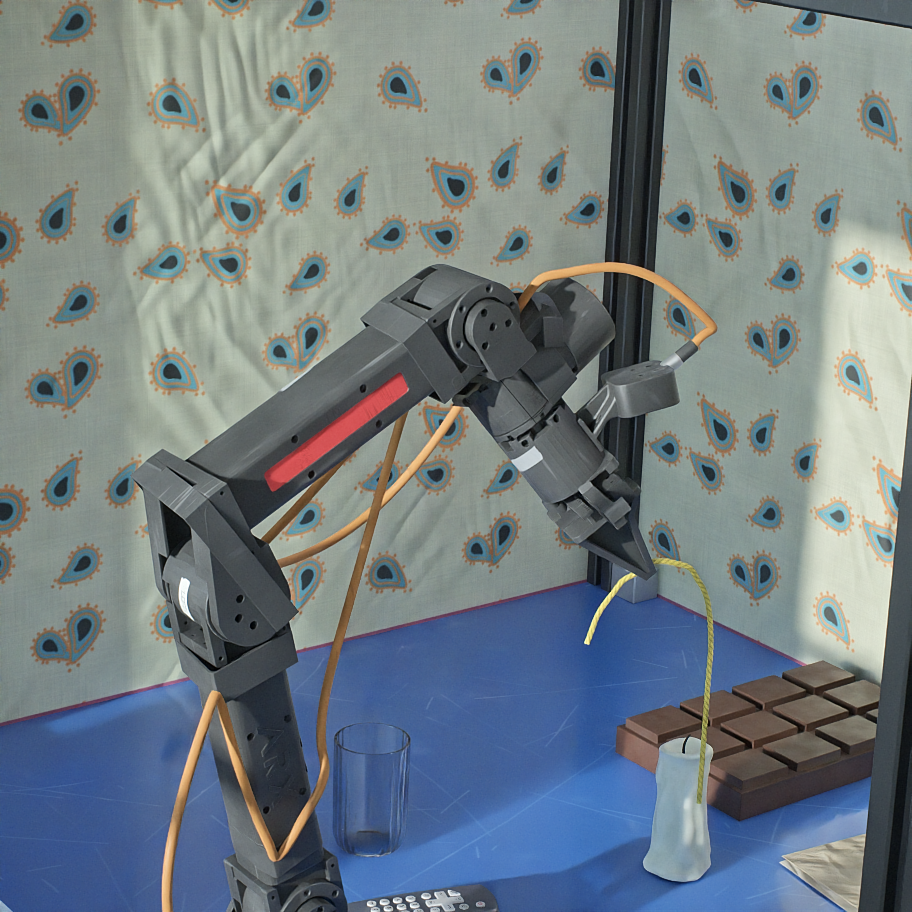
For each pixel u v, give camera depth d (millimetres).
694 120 2442
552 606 2575
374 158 2313
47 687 2248
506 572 2571
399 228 2355
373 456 2414
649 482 2593
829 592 2391
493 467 2518
